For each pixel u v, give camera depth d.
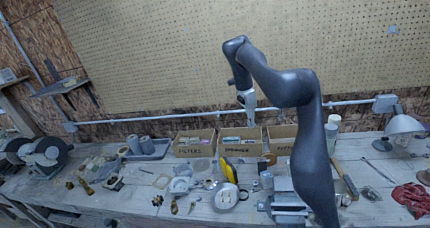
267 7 0.821
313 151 0.381
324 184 0.370
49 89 1.193
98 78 1.207
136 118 1.351
